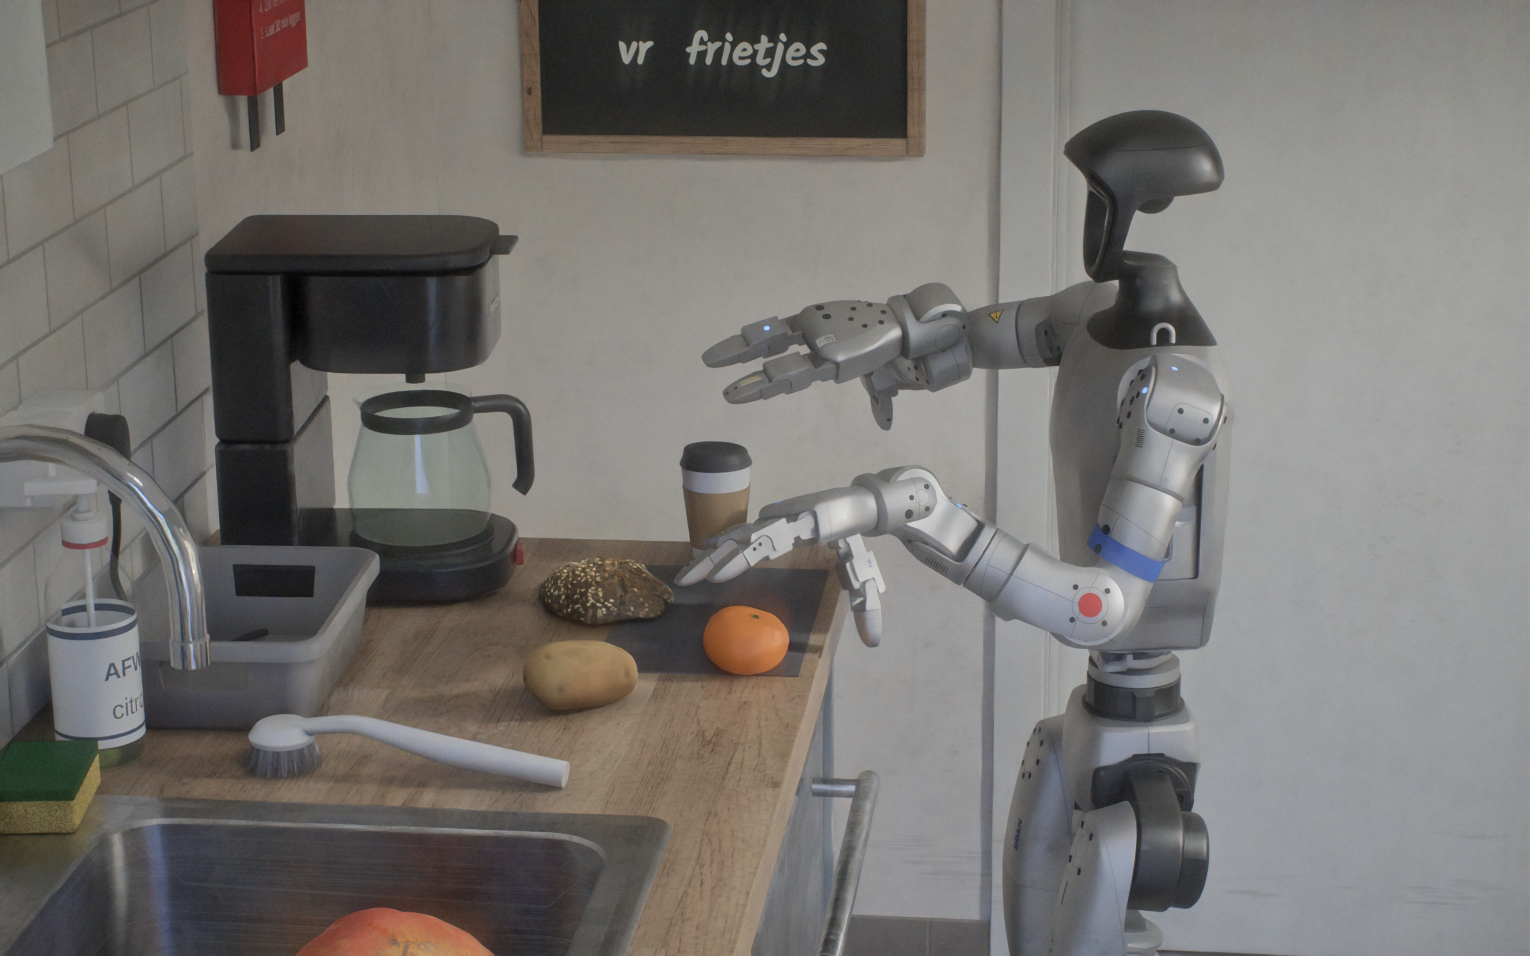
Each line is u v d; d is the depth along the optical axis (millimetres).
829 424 3796
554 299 3793
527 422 2690
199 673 2465
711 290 3764
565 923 2150
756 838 2133
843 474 3813
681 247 3753
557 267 3780
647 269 3766
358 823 2160
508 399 2681
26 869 2088
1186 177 2594
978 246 3706
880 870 3967
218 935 2188
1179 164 2591
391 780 2245
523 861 2146
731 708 2382
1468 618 3829
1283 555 3835
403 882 2161
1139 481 2520
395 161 3550
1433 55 3629
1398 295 3719
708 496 2698
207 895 2182
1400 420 3765
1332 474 3796
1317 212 3702
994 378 3753
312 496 2674
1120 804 2702
